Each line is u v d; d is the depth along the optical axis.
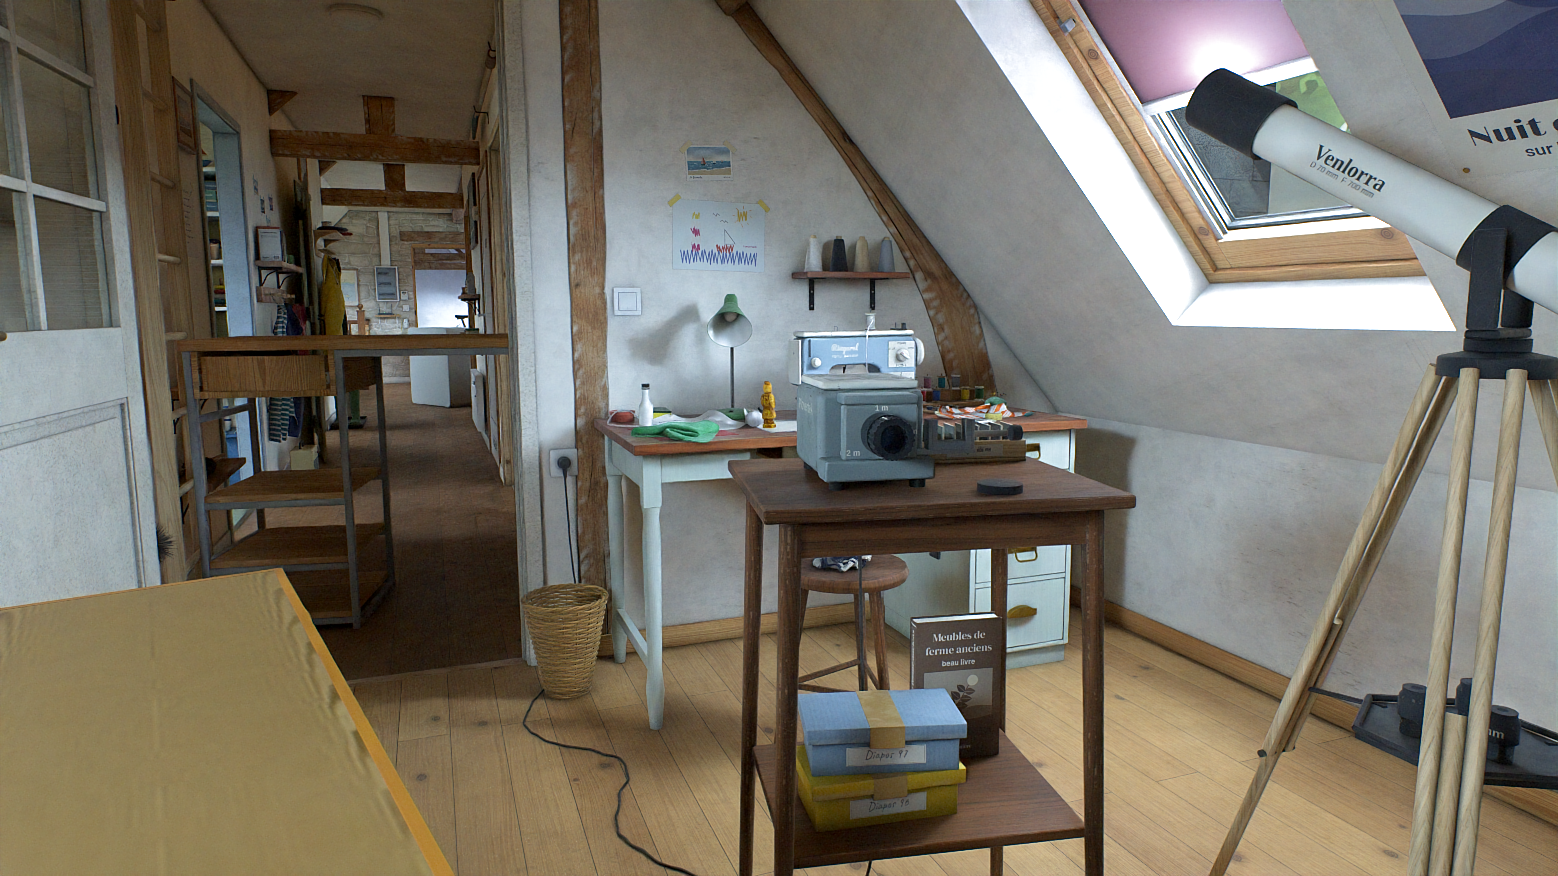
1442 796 1.025
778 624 1.147
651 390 2.858
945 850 1.224
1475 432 1.944
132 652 0.906
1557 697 1.922
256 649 0.912
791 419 2.738
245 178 5.107
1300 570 2.482
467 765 2.205
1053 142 2.256
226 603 1.056
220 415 3.166
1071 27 2.141
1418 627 2.189
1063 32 2.185
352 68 5.502
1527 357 1.081
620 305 2.780
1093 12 2.109
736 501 3.002
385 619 3.249
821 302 3.025
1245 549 2.648
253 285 5.171
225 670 0.859
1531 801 1.968
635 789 2.091
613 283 2.777
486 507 5.082
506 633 3.103
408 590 3.584
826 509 1.105
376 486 5.704
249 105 5.353
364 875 0.547
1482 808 1.995
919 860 1.818
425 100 6.352
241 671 0.857
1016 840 1.241
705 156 2.829
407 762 2.221
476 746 2.301
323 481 3.280
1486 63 1.364
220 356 3.074
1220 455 2.715
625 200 2.760
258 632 0.960
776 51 2.865
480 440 7.690
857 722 1.262
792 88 2.901
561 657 2.535
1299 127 1.267
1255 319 2.231
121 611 1.030
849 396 1.191
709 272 2.879
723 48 2.811
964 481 1.270
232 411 3.262
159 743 0.715
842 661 2.843
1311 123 1.263
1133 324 2.593
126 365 2.277
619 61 2.706
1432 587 2.153
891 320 3.124
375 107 6.221
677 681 2.696
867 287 3.078
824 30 2.618
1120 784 2.103
